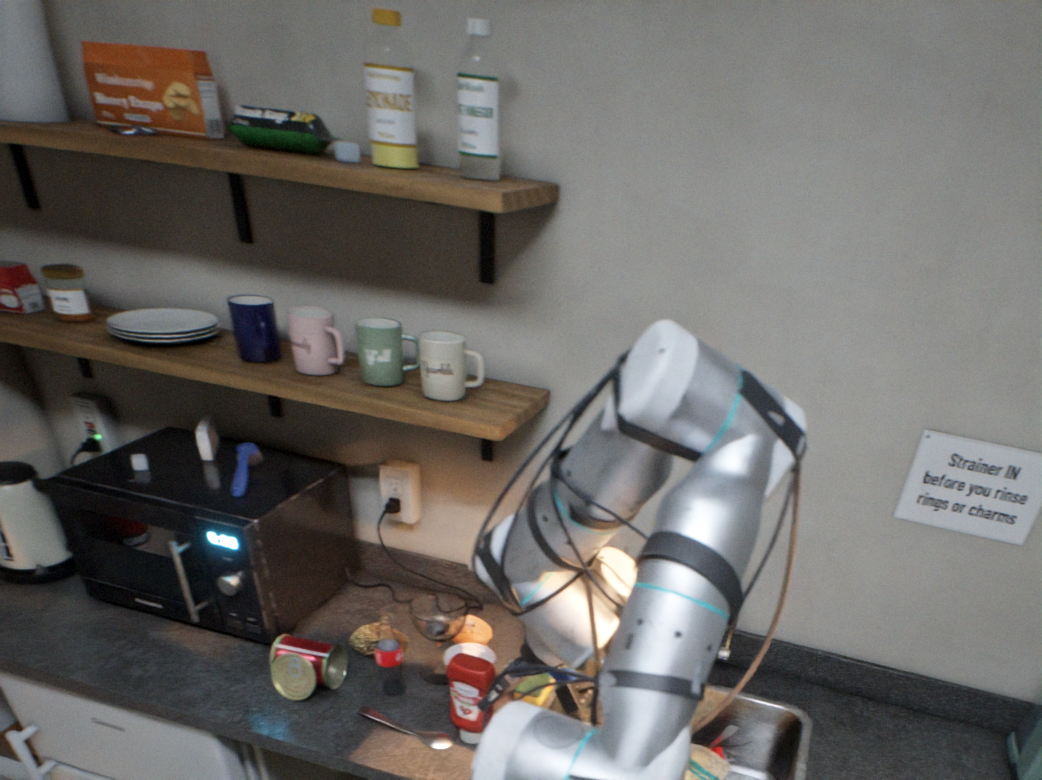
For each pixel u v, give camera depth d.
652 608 0.717
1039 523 1.341
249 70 1.239
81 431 1.759
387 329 1.291
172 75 1.169
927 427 1.296
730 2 1.029
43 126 1.181
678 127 1.133
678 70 1.091
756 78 1.072
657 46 1.080
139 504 1.409
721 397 0.698
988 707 1.578
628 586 1.094
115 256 1.509
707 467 0.734
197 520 1.394
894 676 1.596
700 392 0.690
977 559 1.412
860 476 1.379
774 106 1.086
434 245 1.333
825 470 1.390
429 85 1.185
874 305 1.206
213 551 1.431
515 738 0.748
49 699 1.528
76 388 1.737
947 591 1.466
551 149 1.195
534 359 1.411
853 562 1.484
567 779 0.729
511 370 1.436
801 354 1.281
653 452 0.770
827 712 1.593
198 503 1.425
